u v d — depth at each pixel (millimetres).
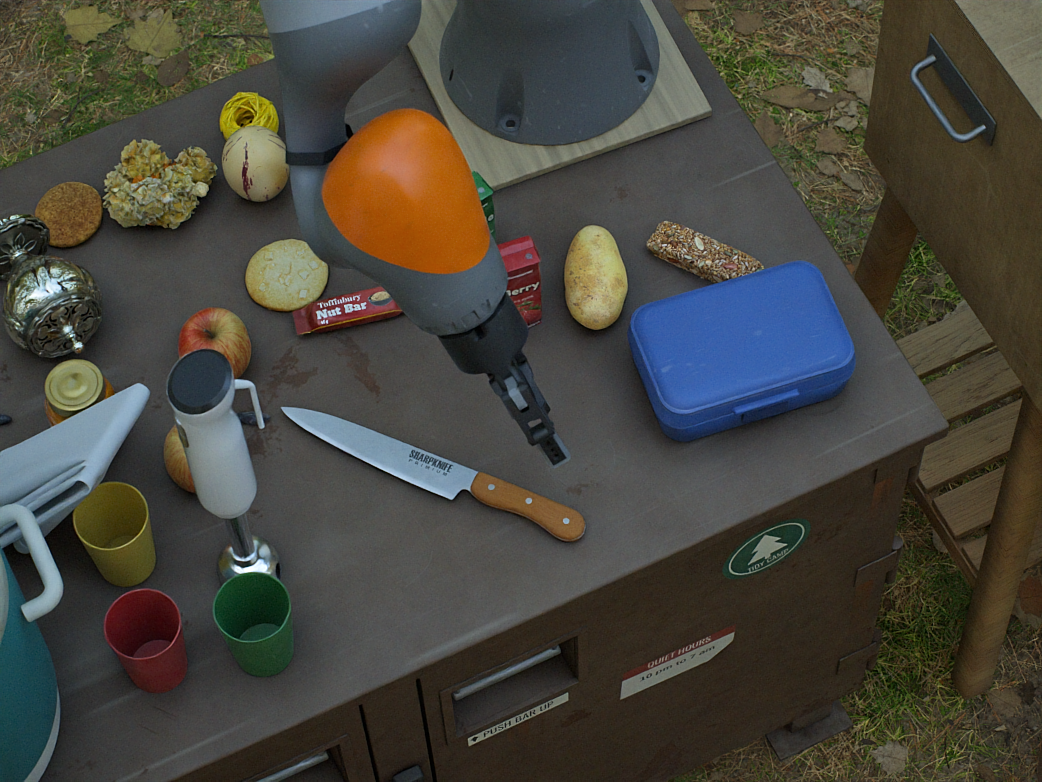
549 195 2737
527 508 2533
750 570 2717
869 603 2968
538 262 2555
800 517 2665
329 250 2264
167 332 2664
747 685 3001
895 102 2801
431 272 2234
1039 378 2738
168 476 2579
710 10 3936
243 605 2454
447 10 2850
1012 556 3084
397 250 2213
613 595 2605
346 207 2203
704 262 2665
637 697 2868
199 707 2453
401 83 2816
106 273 2702
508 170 2740
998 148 2593
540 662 2757
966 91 2602
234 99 2774
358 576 2519
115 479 2579
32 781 2399
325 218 2235
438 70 2808
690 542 2529
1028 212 2588
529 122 2732
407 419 2605
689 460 2574
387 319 2665
